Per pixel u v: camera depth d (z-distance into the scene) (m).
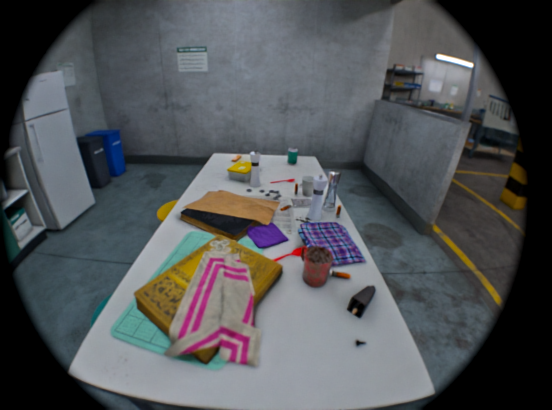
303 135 3.460
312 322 0.558
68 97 2.567
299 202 1.093
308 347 0.500
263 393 0.412
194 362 0.457
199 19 2.752
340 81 3.085
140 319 0.539
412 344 0.494
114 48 2.900
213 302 0.553
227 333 0.482
